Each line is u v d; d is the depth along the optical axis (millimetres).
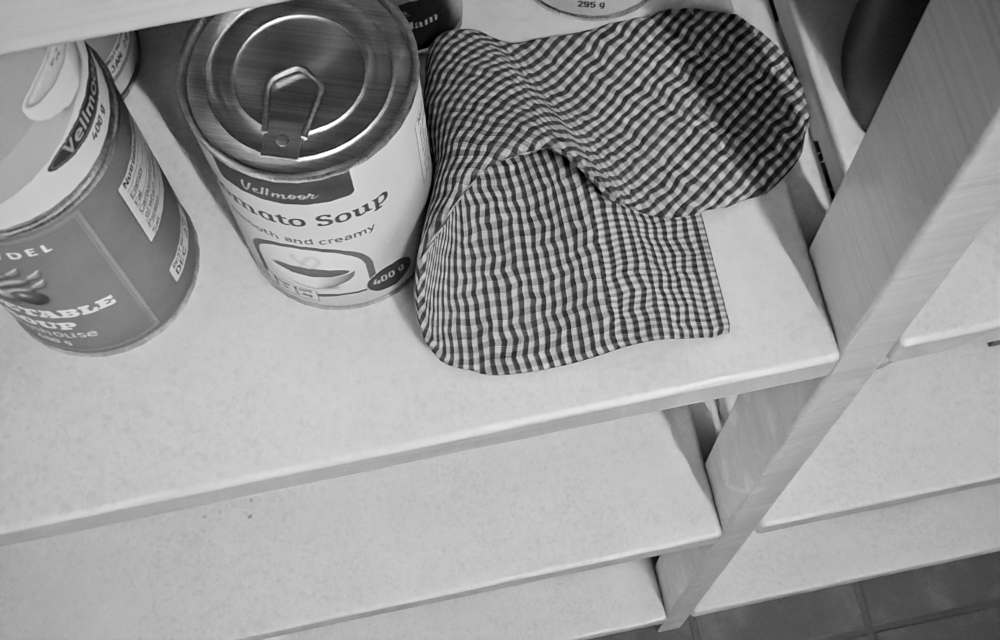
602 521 805
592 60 537
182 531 808
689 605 1082
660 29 541
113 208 426
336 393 498
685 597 1033
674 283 501
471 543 802
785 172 522
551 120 486
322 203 424
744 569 1133
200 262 516
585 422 507
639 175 515
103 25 222
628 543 800
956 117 358
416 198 465
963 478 809
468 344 498
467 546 801
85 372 503
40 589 798
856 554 1136
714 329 498
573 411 495
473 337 499
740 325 504
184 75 420
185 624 790
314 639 1122
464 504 810
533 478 814
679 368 499
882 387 828
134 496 487
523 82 501
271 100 418
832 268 490
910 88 385
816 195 544
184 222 498
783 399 598
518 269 507
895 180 411
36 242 412
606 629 1120
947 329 502
